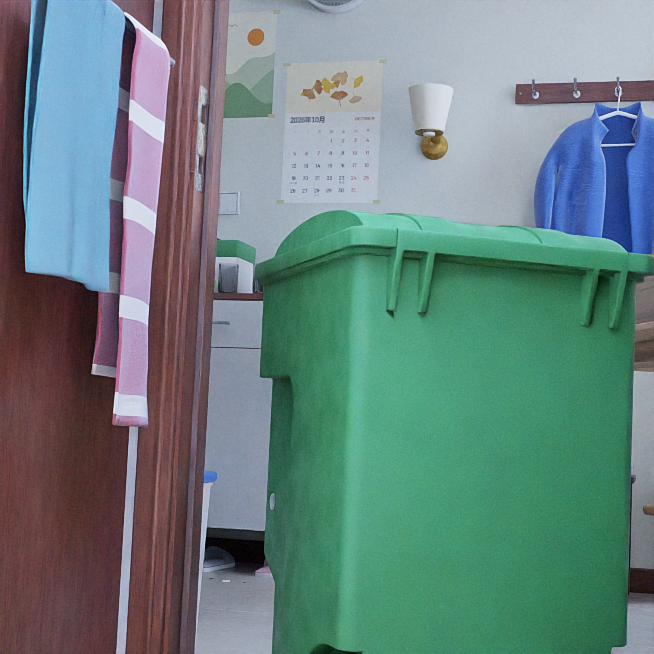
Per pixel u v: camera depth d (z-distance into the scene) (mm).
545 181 4154
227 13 2171
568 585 1811
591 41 4267
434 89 4205
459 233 1803
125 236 1758
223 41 2120
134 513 1992
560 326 1832
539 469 1806
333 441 1772
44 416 1725
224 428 4041
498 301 1801
